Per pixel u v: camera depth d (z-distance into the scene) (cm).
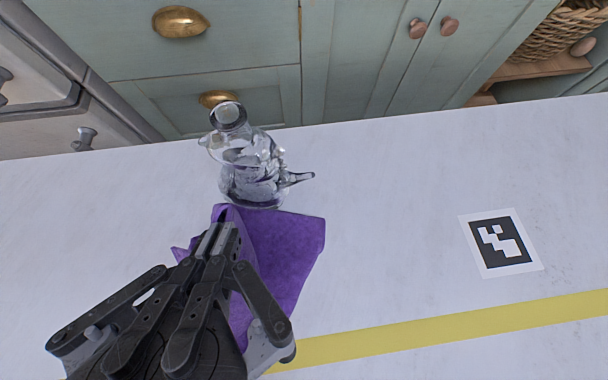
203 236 18.0
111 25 40.4
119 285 32.6
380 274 33.1
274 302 12.3
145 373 10.0
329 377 28.7
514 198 37.4
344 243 34.8
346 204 37.1
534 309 31.4
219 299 13.5
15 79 39.9
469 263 33.7
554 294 32.1
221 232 17.6
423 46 53.0
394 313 31.3
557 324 30.8
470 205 37.0
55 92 43.5
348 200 37.3
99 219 36.2
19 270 33.4
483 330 30.5
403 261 33.8
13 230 35.6
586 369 28.9
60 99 44.9
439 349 29.7
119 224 35.9
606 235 35.2
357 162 39.9
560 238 35.0
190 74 51.9
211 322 11.7
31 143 55.4
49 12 37.4
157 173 39.2
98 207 36.9
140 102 57.2
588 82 75.5
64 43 45.9
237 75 53.6
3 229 35.6
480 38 53.9
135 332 10.9
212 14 40.9
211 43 45.8
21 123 49.2
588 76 75.3
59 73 44.1
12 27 38.0
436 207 36.9
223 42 45.9
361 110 73.0
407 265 33.6
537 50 67.3
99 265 33.6
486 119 43.3
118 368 9.5
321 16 43.7
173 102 59.6
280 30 45.2
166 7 38.8
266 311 11.9
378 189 38.0
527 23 51.0
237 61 50.2
